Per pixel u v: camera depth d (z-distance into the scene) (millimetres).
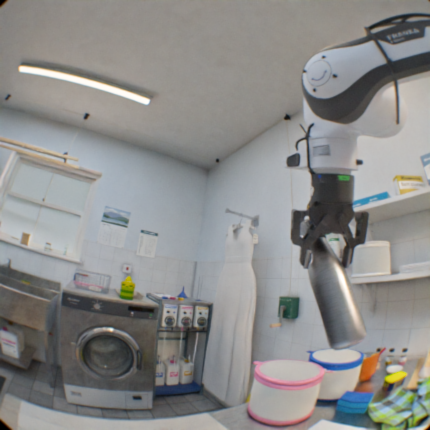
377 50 114
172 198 2571
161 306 1651
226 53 1221
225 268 1678
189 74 1437
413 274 542
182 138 2290
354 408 300
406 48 87
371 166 1032
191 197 2717
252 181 2027
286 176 1651
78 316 1136
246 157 2227
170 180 2609
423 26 53
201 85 1547
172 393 1437
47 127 1841
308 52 1091
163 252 2357
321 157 289
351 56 139
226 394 1137
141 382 1202
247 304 1343
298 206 1472
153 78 1475
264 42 1088
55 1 502
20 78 1140
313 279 337
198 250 2577
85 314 1168
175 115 1929
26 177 1779
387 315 733
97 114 1888
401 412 174
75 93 1549
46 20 648
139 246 2220
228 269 1633
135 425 275
